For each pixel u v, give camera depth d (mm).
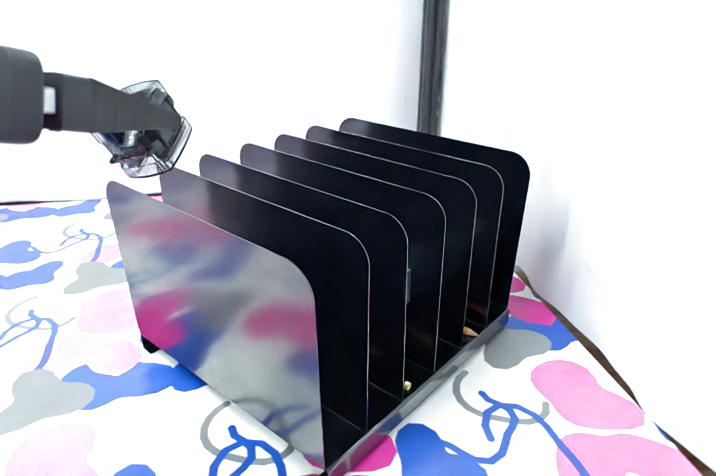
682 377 467
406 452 469
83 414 507
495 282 634
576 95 590
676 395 476
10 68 193
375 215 430
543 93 668
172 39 909
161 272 489
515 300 690
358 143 628
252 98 979
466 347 566
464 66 897
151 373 560
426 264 485
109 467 453
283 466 455
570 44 595
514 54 741
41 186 968
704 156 430
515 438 484
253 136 1009
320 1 929
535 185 707
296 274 353
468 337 580
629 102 518
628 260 539
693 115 442
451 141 619
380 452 469
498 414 511
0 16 847
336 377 459
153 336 558
